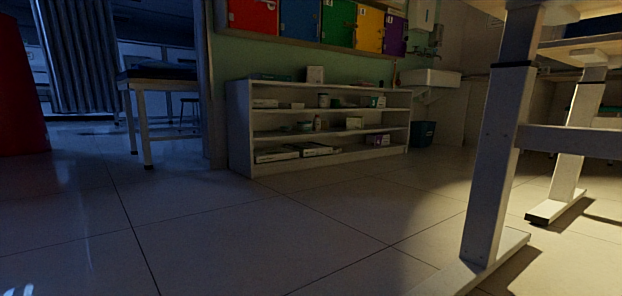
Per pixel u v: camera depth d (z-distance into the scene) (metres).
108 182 1.477
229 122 1.705
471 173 1.810
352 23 1.926
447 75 2.560
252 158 1.560
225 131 1.777
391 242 0.907
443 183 1.576
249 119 1.499
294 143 2.027
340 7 1.838
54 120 4.990
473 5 0.676
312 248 0.862
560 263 0.809
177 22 6.606
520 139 0.615
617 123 1.055
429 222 1.063
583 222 1.094
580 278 0.744
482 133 0.665
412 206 1.222
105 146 2.527
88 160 1.970
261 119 1.856
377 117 2.555
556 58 1.114
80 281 0.690
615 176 1.810
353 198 1.309
